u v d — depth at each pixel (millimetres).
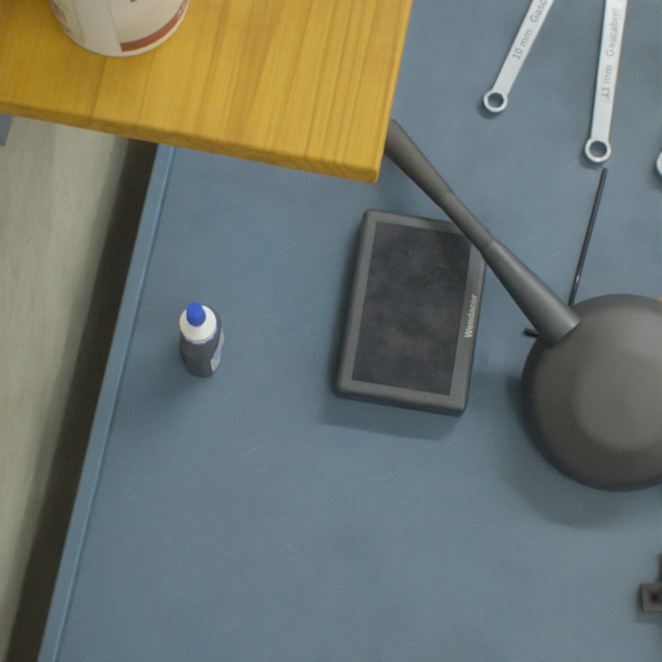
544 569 1076
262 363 1109
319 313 1118
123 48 687
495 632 1066
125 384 1106
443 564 1077
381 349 1087
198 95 696
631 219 1136
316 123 693
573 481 1091
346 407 1102
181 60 700
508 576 1075
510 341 1114
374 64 700
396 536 1081
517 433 1098
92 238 1140
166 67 699
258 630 1066
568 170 1144
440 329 1091
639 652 1063
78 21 671
